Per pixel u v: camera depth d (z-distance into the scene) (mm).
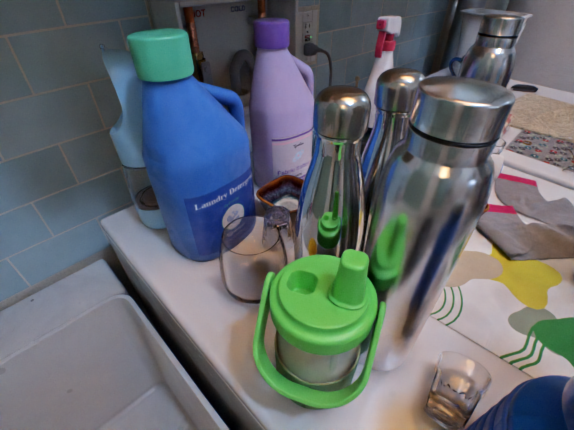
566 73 1232
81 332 533
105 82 500
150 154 354
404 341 287
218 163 369
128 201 628
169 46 289
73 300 546
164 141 334
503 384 316
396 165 197
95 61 477
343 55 883
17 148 457
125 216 527
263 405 304
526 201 546
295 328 218
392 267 230
